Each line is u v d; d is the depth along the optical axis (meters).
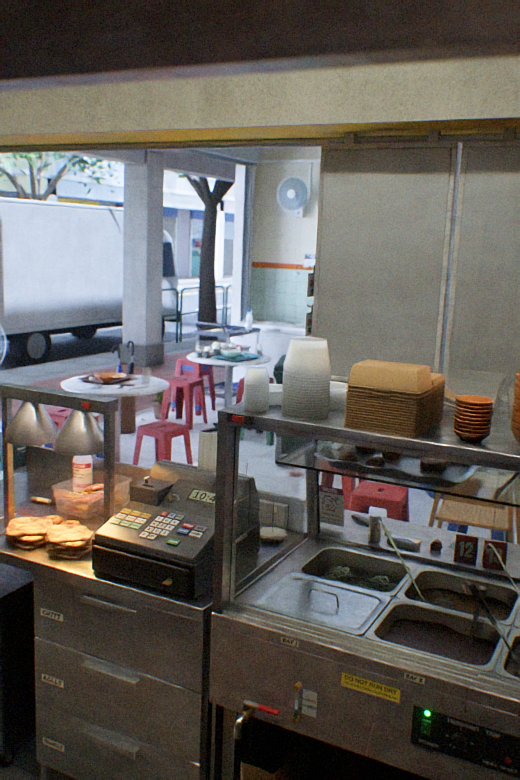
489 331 2.223
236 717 2.148
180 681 2.207
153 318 11.095
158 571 2.175
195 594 2.155
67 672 2.411
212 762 2.193
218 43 0.720
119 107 2.500
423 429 1.821
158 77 0.794
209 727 2.224
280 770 2.142
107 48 0.776
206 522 2.281
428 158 2.229
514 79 1.949
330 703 1.961
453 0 0.656
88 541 2.440
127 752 2.309
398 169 2.273
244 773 2.150
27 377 9.939
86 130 2.573
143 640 2.248
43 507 2.839
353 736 1.945
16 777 2.661
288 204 9.542
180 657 2.194
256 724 2.426
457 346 2.272
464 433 1.738
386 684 1.880
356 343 2.415
